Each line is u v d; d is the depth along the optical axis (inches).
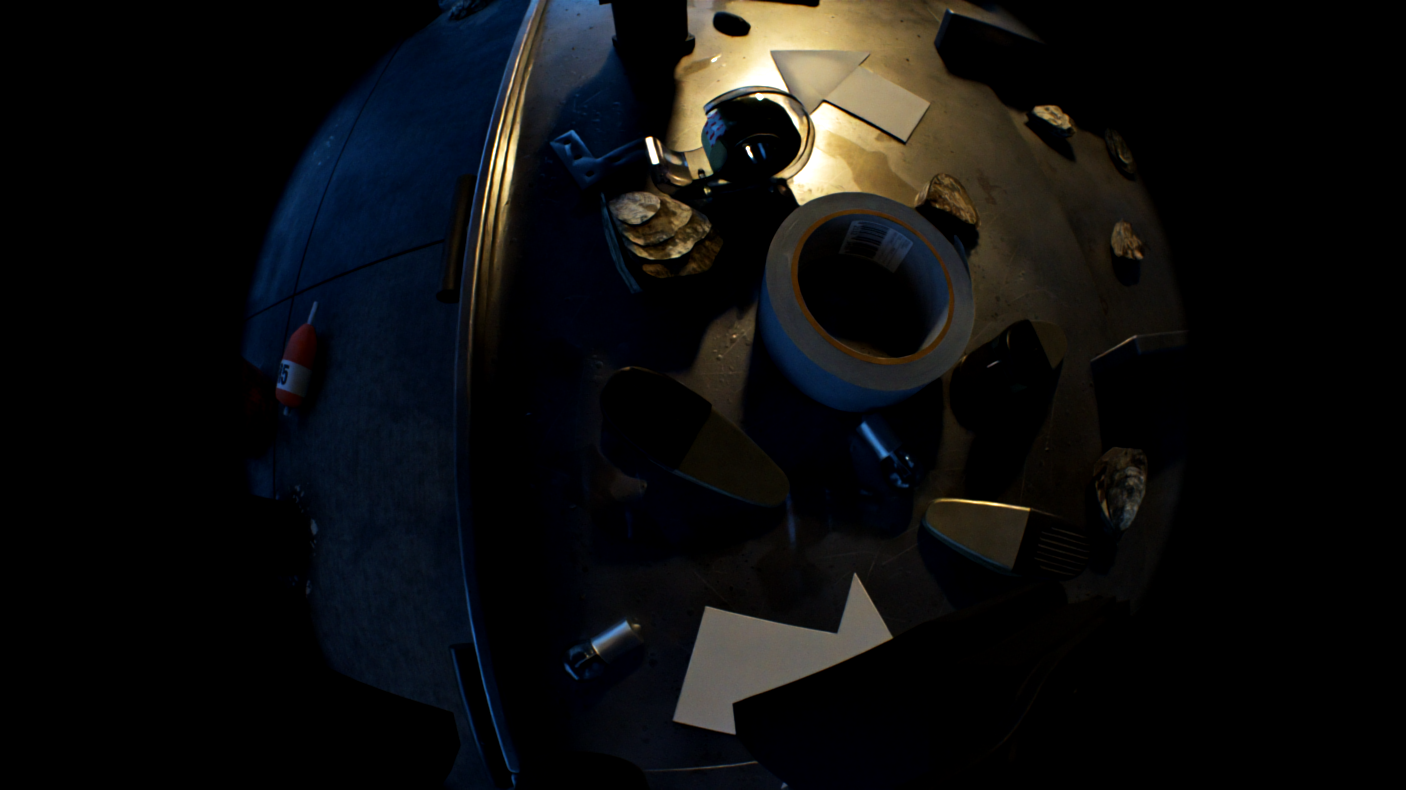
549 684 8.41
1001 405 10.02
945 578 9.04
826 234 9.66
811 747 2.86
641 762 7.96
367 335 48.27
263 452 43.94
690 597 8.99
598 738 8.10
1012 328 8.49
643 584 9.05
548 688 8.38
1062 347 9.73
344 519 42.45
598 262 10.82
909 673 2.22
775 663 8.56
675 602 8.96
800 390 9.94
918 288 10.06
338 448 44.59
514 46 12.49
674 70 12.69
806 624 8.85
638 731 8.18
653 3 10.62
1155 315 11.58
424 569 41.60
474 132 56.46
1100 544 9.08
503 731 7.42
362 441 44.91
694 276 10.26
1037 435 9.84
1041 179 11.99
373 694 2.10
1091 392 10.13
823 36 13.43
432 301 49.28
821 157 11.72
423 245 51.50
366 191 54.56
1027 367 8.27
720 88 12.44
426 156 55.67
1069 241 11.37
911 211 9.22
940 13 14.73
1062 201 12.56
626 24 11.23
